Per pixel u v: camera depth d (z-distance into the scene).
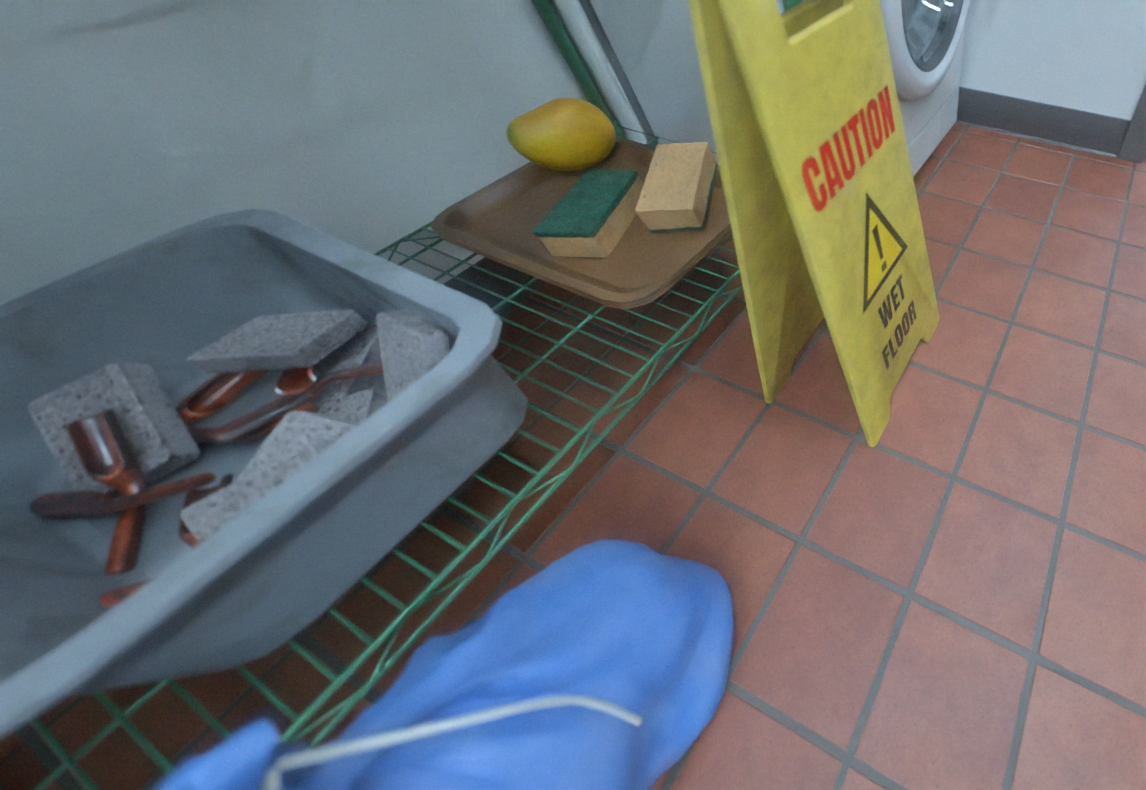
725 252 0.938
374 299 0.476
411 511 0.393
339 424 0.406
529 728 0.298
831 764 0.454
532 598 0.347
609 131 0.737
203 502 0.358
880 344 0.601
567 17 0.749
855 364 0.546
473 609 0.534
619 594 0.375
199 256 0.476
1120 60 1.040
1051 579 0.564
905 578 0.561
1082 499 0.626
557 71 0.790
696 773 0.449
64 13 0.412
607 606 0.359
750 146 0.395
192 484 0.390
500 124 0.738
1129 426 0.698
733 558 0.572
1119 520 0.609
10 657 0.277
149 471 0.407
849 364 0.531
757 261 0.488
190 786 0.189
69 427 0.387
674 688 0.406
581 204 0.618
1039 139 1.246
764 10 0.304
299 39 0.533
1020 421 0.700
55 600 0.327
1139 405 0.721
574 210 0.610
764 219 0.466
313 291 0.541
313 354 0.453
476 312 0.406
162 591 0.266
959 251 0.952
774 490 0.627
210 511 0.359
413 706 0.262
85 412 0.405
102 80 0.436
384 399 0.477
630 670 0.365
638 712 0.364
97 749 0.454
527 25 0.730
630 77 0.851
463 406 0.399
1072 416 0.707
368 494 0.357
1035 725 0.475
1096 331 0.817
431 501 0.407
